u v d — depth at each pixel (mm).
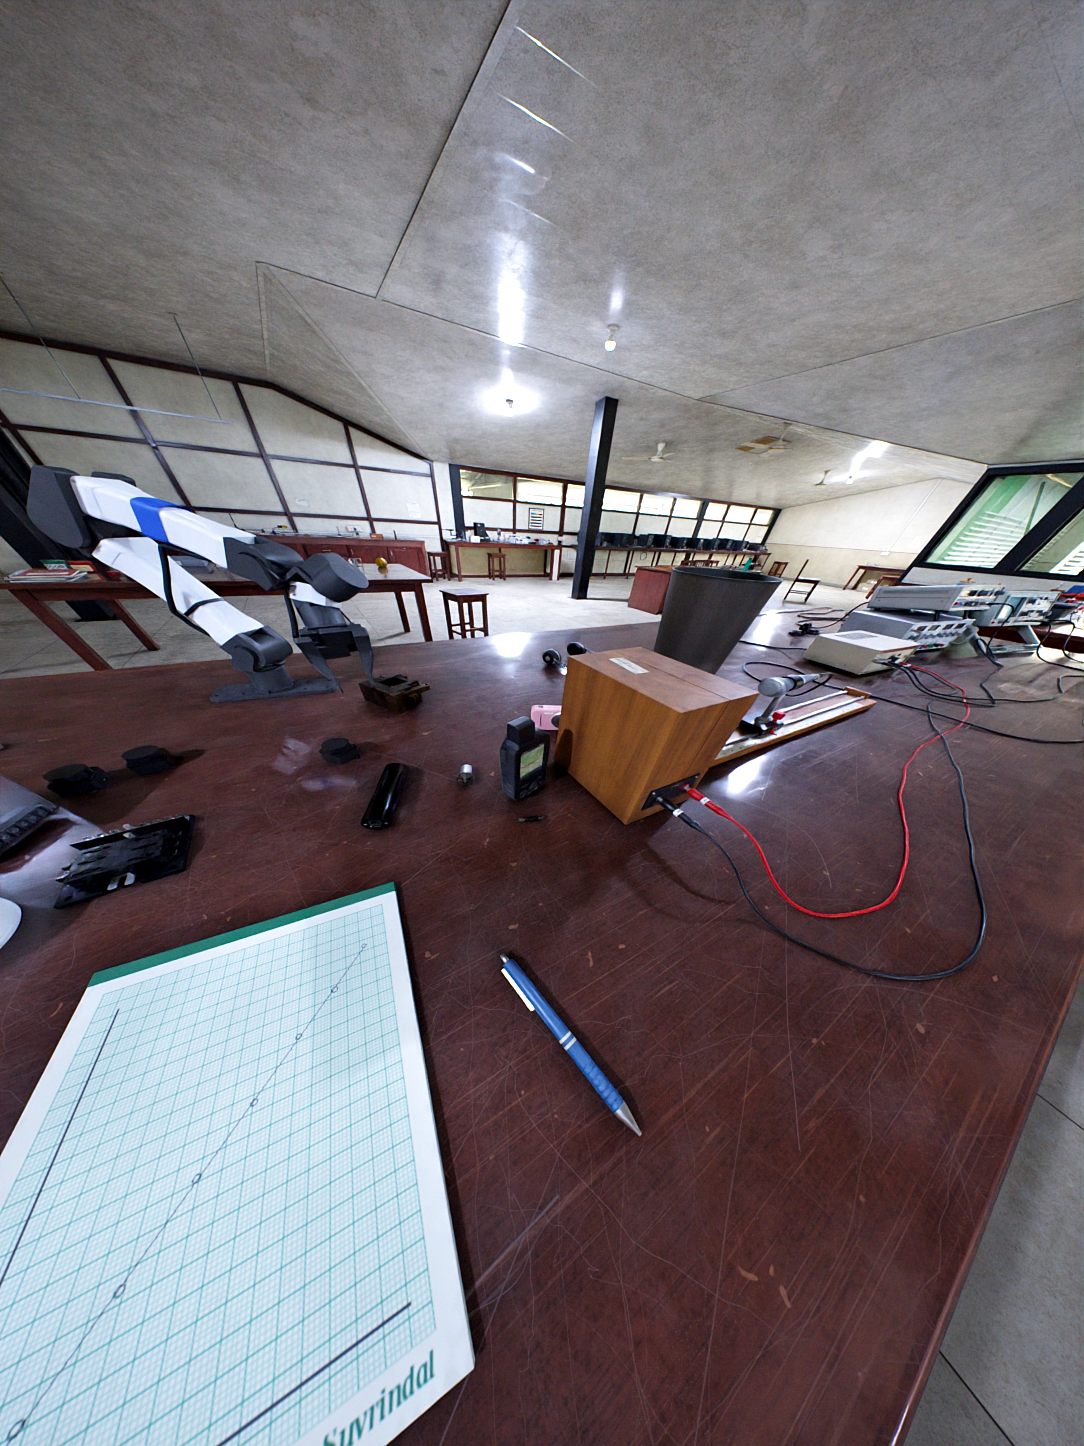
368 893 325
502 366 3504
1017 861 410
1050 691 942
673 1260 172
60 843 359
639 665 377
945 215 1715
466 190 1745
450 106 1395
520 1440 137
